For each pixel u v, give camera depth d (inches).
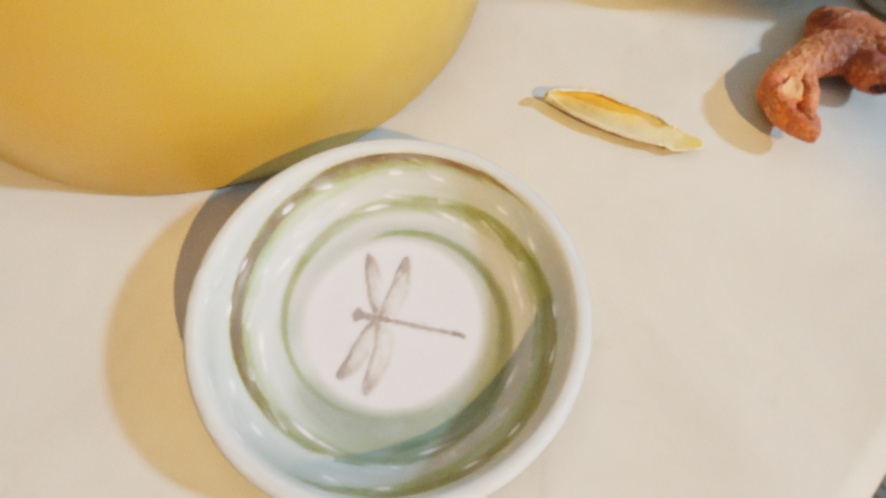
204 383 5.01
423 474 4.95
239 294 5.78
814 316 6.19
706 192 6.98
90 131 5.74
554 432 4.78
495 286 6.01
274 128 6.31
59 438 5.70
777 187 7.00
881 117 7.49
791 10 8.49
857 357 5.97
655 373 5.92
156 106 5.49
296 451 5.07
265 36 5.17
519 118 7.58
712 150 7.28
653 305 6.28
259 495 5.42
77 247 6.74
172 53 4.96
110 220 6.91
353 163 6.26
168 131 5.86
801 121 6.86
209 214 6.93
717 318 6.20
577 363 5.04
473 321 5.86
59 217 6.94
